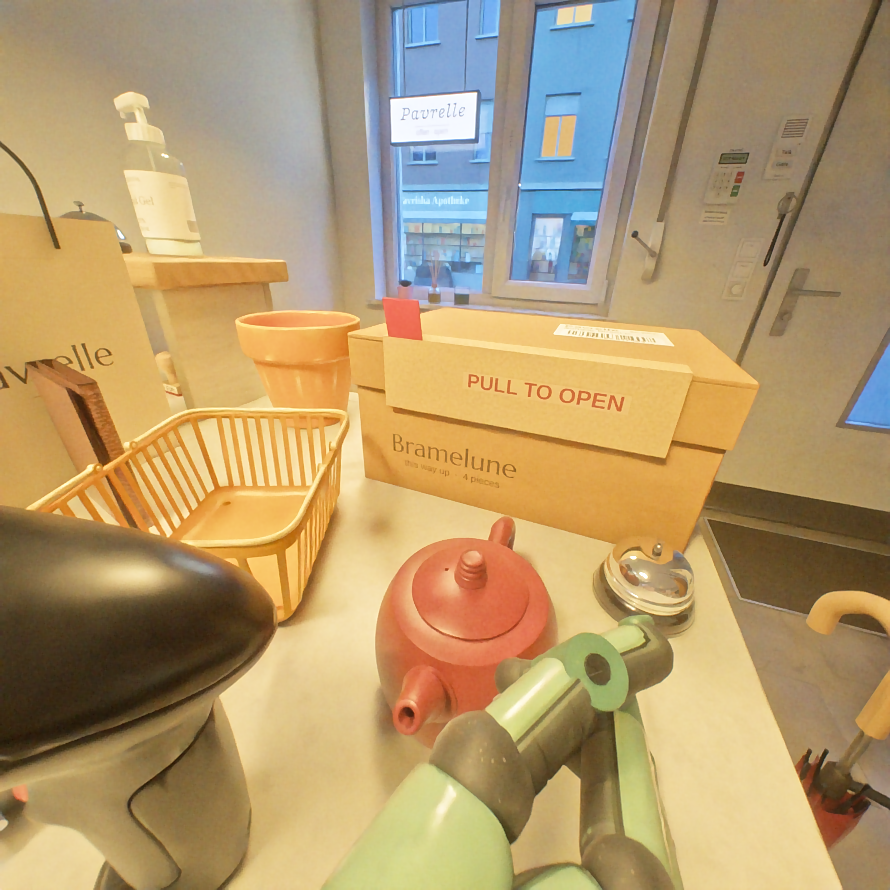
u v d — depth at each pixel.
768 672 1.166
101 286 0.327
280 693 0.193
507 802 0.058
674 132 1.371
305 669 0.204
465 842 0.052
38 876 0.134
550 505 0.311
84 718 0.068
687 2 1.232
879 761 0.964
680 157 1.394
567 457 0.288
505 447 0.304
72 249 0.304
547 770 0.065
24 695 0.064
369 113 1.695
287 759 0.168
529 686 0.073
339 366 0.451
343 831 0.148
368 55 1.619
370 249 1.916
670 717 0.189
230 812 0.122
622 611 0.233
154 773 0.094
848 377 1.526
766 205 1.372
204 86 1.198
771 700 1.090
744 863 0.144
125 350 0.354
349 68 1.617
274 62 1.418
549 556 0.289
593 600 0.253
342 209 1.877
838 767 0.398
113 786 0.089
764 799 0.161
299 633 0.223
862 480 1.661
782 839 0.150
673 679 0.207
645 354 0.279
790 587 1.474
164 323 0.431
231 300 0.495
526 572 0.191
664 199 1.442
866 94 1.210
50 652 0.068
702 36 1.238
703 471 0.255
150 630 0.078
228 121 1.291
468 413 0.297
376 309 2.042
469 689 0.147
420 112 1.646
